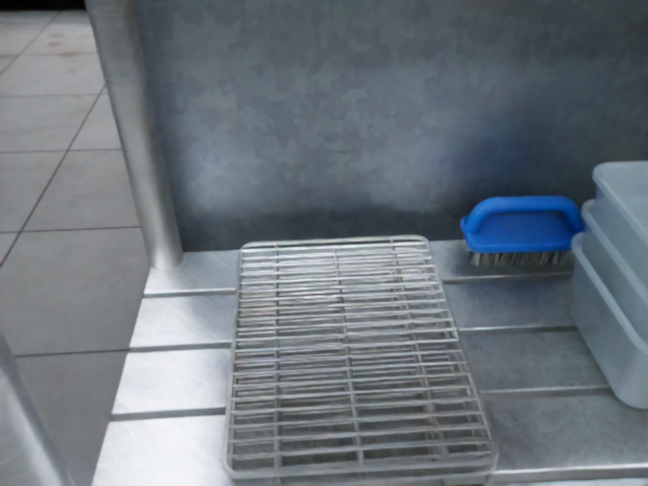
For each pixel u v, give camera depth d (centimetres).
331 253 60.8
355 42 59.7
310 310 56.6
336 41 59.6
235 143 65.8
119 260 100.1
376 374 54.6
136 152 57.7
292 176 68.8
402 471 46.9
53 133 137.1
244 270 66.6
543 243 64.5
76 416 75.4
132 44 52.2
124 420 52.4
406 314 60.8
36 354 83.7
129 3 50.8
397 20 58.7
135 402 52.5
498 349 56.9
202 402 52.4
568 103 65.3
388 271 61.1
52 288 94.7
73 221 109.3
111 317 89.3
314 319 55.7
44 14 207.9
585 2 58.8
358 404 45.8
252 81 61.6
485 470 43.3
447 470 43.5
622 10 59.5
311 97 63.0
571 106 65.5
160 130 64.3
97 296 93.1
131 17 51.3
